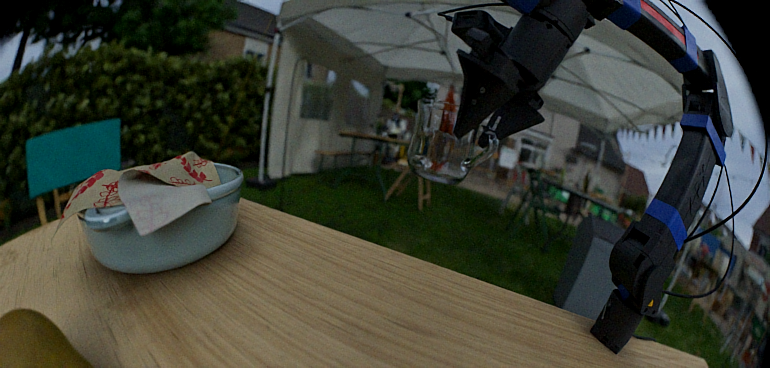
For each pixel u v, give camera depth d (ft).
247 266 0.903
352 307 0.796
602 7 0.327
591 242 3.492
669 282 7.322
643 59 2.410
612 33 2.658
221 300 0.705
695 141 0.303
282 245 1.101
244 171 11.824
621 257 0.637
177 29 11.319
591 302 3.745
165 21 10.085
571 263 4.267
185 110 9.406
